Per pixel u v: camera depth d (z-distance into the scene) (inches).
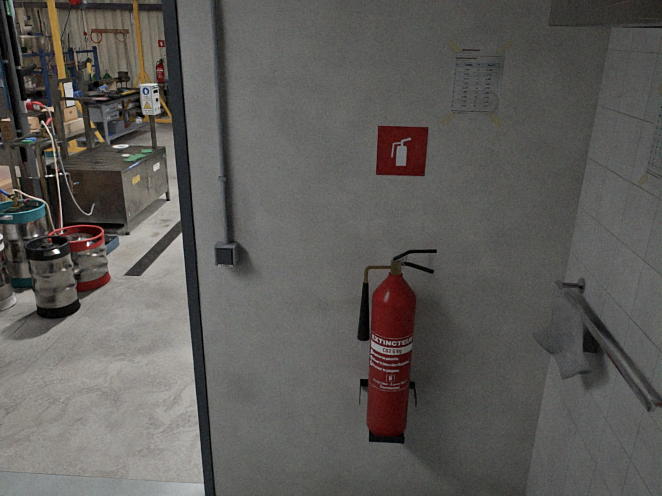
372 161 67.41
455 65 62.81
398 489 85.74
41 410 112.96
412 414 80.50
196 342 78.08
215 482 87.55
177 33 63.27
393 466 84.18
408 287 68.72
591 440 61.25
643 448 50.12
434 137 65.90
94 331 142.54
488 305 73.42
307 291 74.35
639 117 53.29
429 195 68.50
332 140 66.78
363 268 72.62
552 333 61.22
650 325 49.75
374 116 65.45
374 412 73.97
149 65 495.55
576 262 67.58
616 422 55.53
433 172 67.43
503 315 73.82
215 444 84.79
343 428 82.18
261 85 64.97
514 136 65.27
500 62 62.39
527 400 78.41
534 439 80.75
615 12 8.48
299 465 85.25
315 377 79.23
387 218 69.92
